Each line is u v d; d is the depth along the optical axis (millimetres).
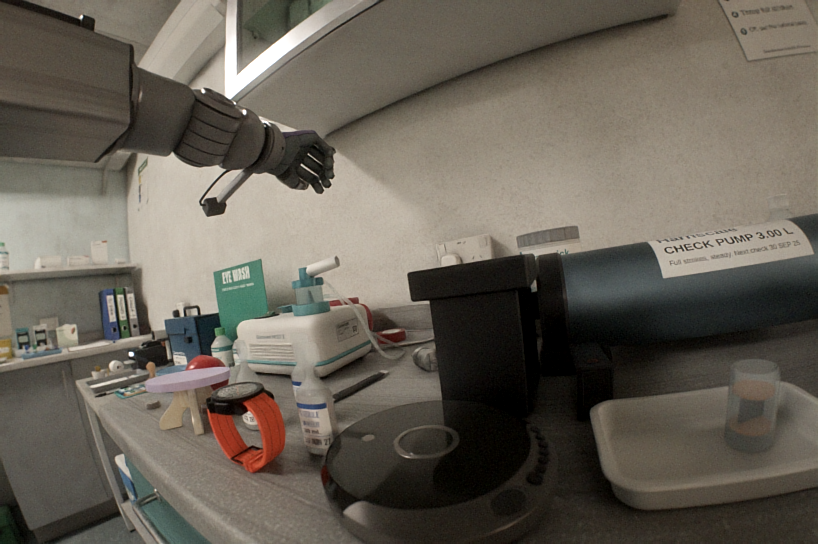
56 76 125
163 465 214
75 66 135
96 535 941
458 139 641
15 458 801
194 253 1309
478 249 605
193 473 203
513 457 144
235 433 239
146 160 1671
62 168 1542
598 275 276
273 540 134
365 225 790
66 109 134
